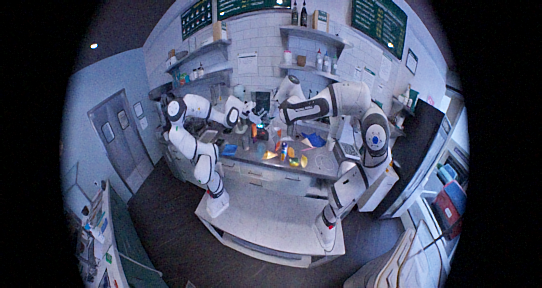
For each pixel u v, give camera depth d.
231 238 1.078
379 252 0.761
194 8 0.686
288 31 0.718
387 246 0.742
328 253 0.495
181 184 1.847
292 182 1.053
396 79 0.501
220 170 1.162
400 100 0.507
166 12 0.619
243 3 0.661
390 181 0.806
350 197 0.351
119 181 0.885
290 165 0.962
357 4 0.336
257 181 1.177
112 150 0.704
